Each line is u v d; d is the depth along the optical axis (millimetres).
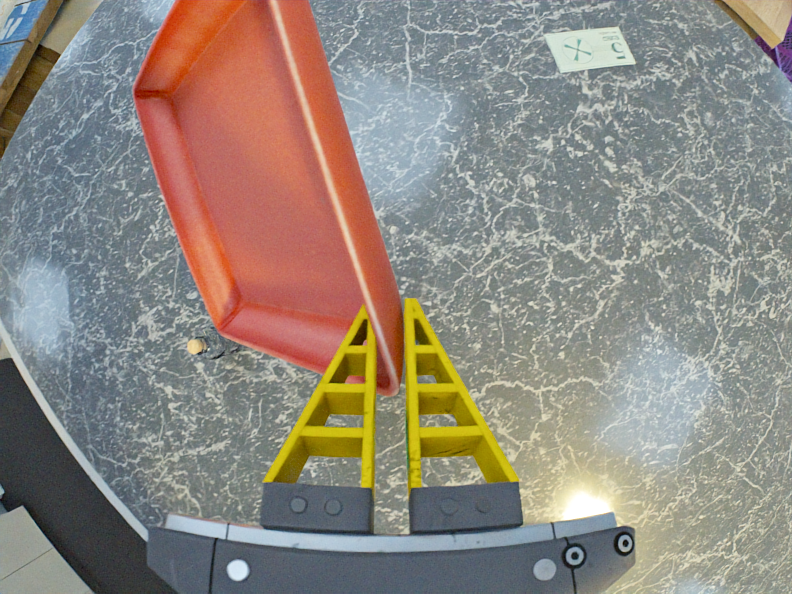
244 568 78
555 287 452
